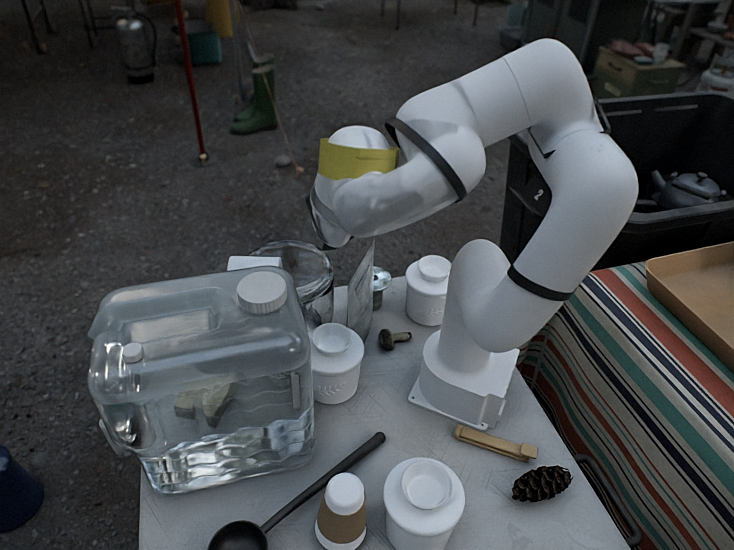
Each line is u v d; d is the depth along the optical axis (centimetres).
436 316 97.9
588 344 89.3
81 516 146.1
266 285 65.3
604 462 90.3
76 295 212.9
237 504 72.1
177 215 258.9
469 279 68.2
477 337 64.6
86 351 190.8
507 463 78.6
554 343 101.0
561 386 100.9
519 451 78.6
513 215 133.0
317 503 72.7
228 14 362.3
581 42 378.0
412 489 65.6
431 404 85.2
